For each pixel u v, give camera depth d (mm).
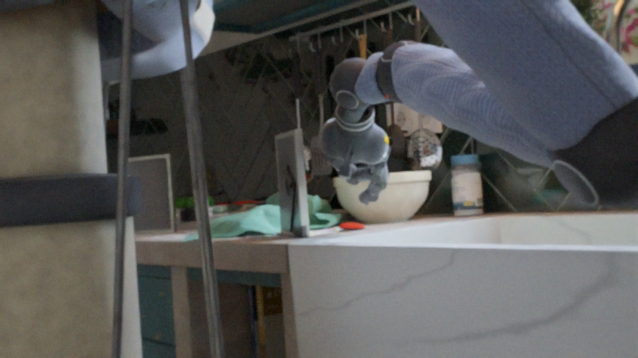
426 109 1024
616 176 717
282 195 1471
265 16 2199
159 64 755
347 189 1640
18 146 529
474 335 990
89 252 526
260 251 1345
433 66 1009
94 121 572
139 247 1674
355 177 1339
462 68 960
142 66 741
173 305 1636
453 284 1011
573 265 879
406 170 1923
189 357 1595
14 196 503
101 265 532
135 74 776
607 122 715
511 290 944
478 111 901
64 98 543
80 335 520
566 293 887
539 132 747
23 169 530
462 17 726
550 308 904
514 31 715
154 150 2862
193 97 596
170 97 2761
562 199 1600
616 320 843
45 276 513
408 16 1900
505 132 857
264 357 1613
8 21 531
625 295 834
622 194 728
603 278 852
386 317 1107
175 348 1644
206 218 619
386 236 1388
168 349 1667
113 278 541
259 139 2374
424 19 1860
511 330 947
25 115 531
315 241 1286
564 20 719
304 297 1243
